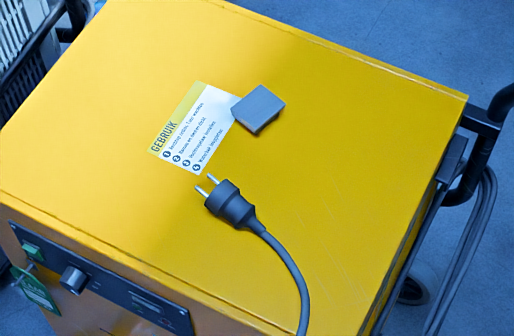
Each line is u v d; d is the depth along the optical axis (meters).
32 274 1.024
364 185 0.853
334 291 0.789
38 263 0.951
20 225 0.873
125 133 0.891
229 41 0.961
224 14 0.984
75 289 0.880
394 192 0.849
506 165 1.624
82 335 1.165
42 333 1.440
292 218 0.833
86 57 0.950
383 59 1.773
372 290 0.790
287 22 1.832
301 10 1.852
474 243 1.039
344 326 0.770
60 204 0.843
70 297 1.021
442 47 1.791
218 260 0.808
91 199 0.847
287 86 0.924
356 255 0.810
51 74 0.936
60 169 0.867
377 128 0.892
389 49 1.788
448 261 1.512
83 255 0.850
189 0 0.997
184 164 0.868
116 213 0.837
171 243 0.819
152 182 0.857
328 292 0.789
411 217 0.833
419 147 0.878
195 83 0.927
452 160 0.914
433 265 1.508
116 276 0.840
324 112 0.904
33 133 0.892
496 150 1.644
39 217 0.835
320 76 0.931
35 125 0.898
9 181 0.859
